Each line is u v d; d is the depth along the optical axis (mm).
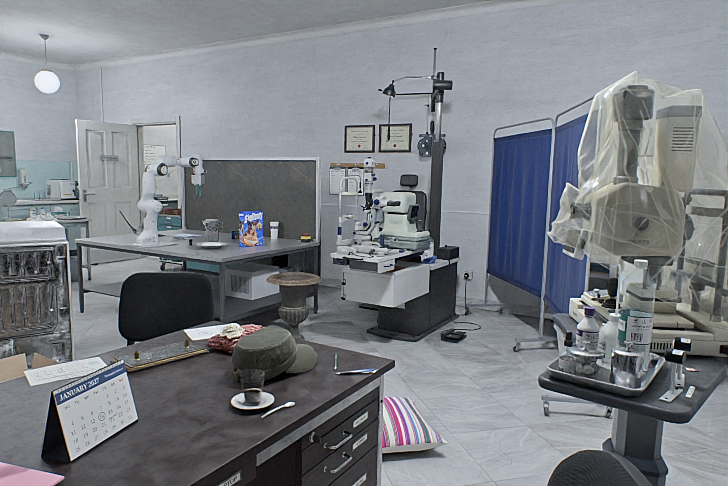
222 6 5483
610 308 1887
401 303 4140
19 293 3424
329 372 1643
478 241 5532
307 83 6432
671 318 1768
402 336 4465
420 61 5659
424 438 2581
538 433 2867
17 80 8051
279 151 6758
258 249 4589
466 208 5563
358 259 3772
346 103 6180
